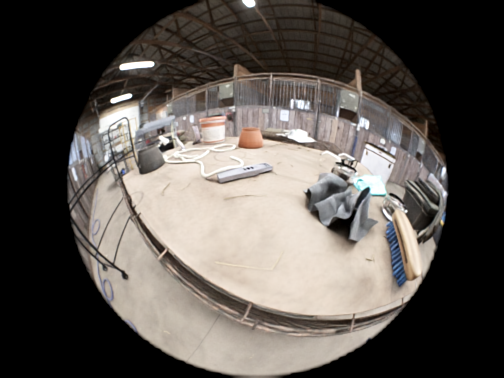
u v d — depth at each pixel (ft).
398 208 0.425
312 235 0.536
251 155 1.474
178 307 1.206
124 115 9.534
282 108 8.807
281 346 0.656
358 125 6.746
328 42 4.547
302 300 0.270
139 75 4.482
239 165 1.119
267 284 0.342
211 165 1.201
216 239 0.507
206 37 5.554
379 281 0.206
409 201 1.923
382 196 0.804
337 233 0.527
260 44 8.099
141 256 1.946
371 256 0.349
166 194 0.754
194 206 0.682
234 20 3.306
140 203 0.624
